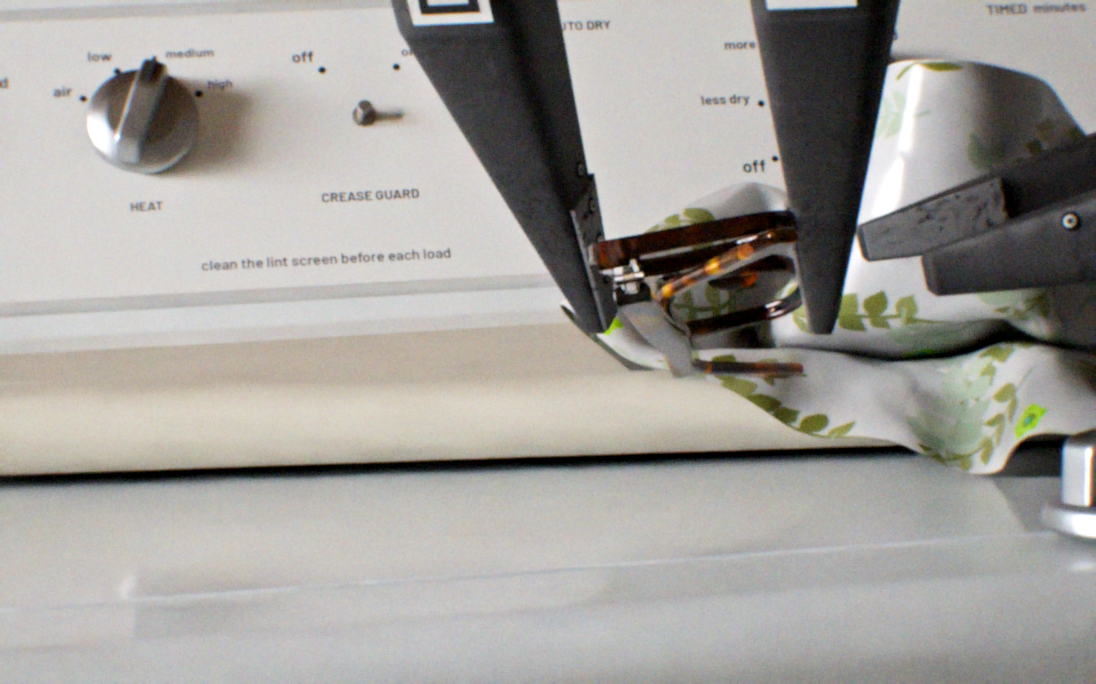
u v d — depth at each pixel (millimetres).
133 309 934
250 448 622
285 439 620
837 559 491
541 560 500
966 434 592
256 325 938
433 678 436
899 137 593
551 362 775
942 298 593
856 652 448
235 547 532
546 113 491
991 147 590
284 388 626
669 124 992
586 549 511
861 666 447
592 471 621
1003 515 529
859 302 601
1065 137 621
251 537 544
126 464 627
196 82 972
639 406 614
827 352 624
